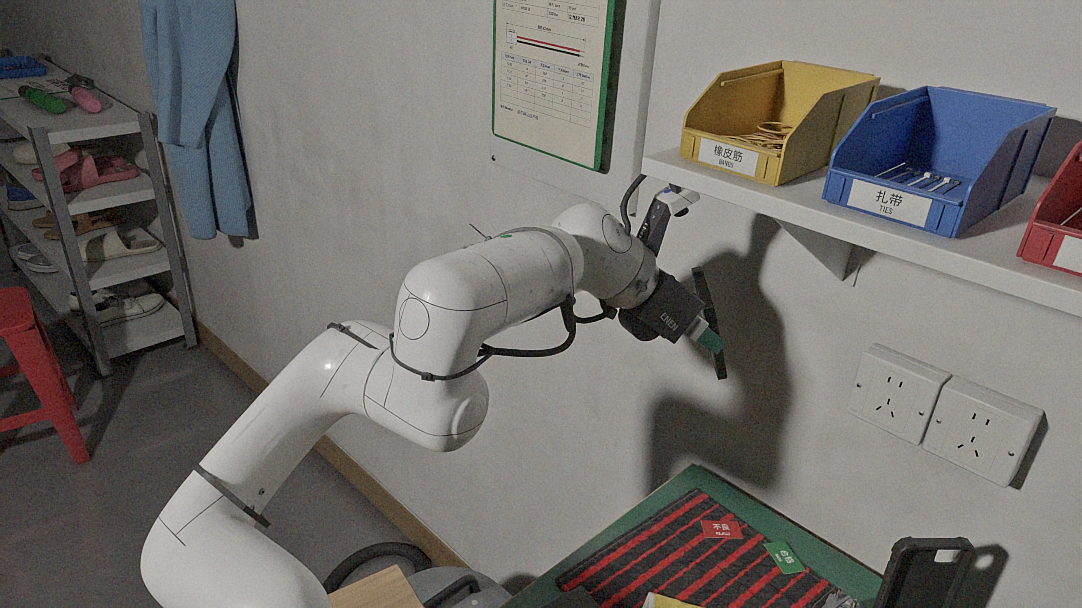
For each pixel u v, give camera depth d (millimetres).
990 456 792
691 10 921
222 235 2326
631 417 1225
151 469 2195
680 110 976
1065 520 792
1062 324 738
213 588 534
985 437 789
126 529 1992
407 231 1547
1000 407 772
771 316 972
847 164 628
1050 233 514
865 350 860
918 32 750
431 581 1314
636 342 1164
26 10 3129
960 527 876
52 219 2815
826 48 818
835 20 803
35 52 3239
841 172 599
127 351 2602
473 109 1276
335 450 2174
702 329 826
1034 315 753
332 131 1643
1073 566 801
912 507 912
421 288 572
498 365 1457
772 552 968
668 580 922
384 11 1373
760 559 958
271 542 579
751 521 1021
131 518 2027
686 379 1112
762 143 716
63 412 2128
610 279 758
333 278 1863
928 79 756
